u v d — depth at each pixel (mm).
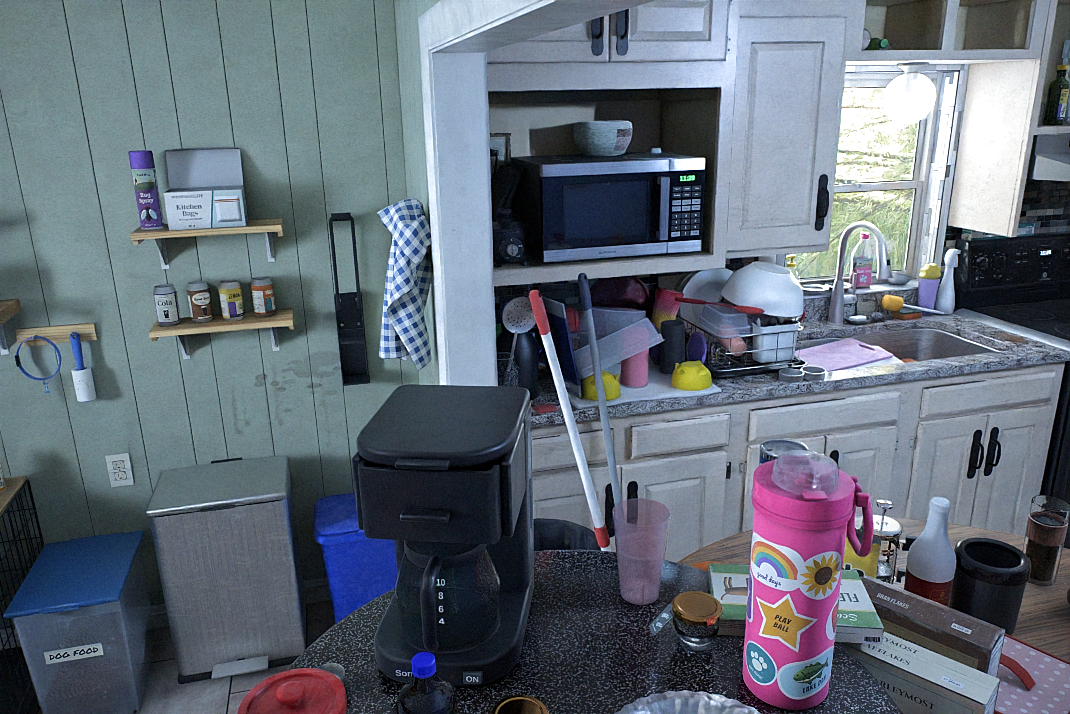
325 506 2734
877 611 1169
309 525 2884
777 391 2472
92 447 2610
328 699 792
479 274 2026
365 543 2618
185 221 2344
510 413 1005
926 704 1022
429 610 923
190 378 2626
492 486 901
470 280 2024
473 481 900
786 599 901
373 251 2659
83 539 2582
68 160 2354
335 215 2526
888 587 1187
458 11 1431
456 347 2067
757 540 918
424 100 1924
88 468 2626
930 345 3164
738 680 996
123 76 2328
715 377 2544
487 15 1228
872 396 2587
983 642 1075
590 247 2380
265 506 2453
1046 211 3324
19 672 2614
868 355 2840
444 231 1971
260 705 785
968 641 1140
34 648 2357
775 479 905
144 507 2711
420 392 1085
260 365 2673
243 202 2390
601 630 1095
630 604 1150
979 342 2952
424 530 927
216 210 2357
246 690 2528
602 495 2423
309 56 2439
